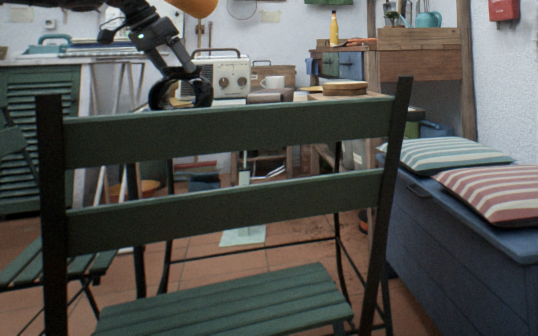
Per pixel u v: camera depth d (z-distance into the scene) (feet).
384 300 3.442
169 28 3.298
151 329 2.378
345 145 8.021
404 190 5.302
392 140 2.140
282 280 2.807
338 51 7.991
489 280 3.601
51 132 1.627
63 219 1.737
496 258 3.506
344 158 8.108
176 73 3.355
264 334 2.303
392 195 2.241
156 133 1.768
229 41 11.614
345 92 4.075
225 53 11.556
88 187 9.174
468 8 6.931
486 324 3.648
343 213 8.260
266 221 2.060
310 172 10.987
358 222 7.819
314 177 2.093
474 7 6.868
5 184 8.621
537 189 3.750
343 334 2.757
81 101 9.022
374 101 2.058
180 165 10.678
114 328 2.424
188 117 1.790
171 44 3.259
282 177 10.728
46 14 10.637
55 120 1.619
